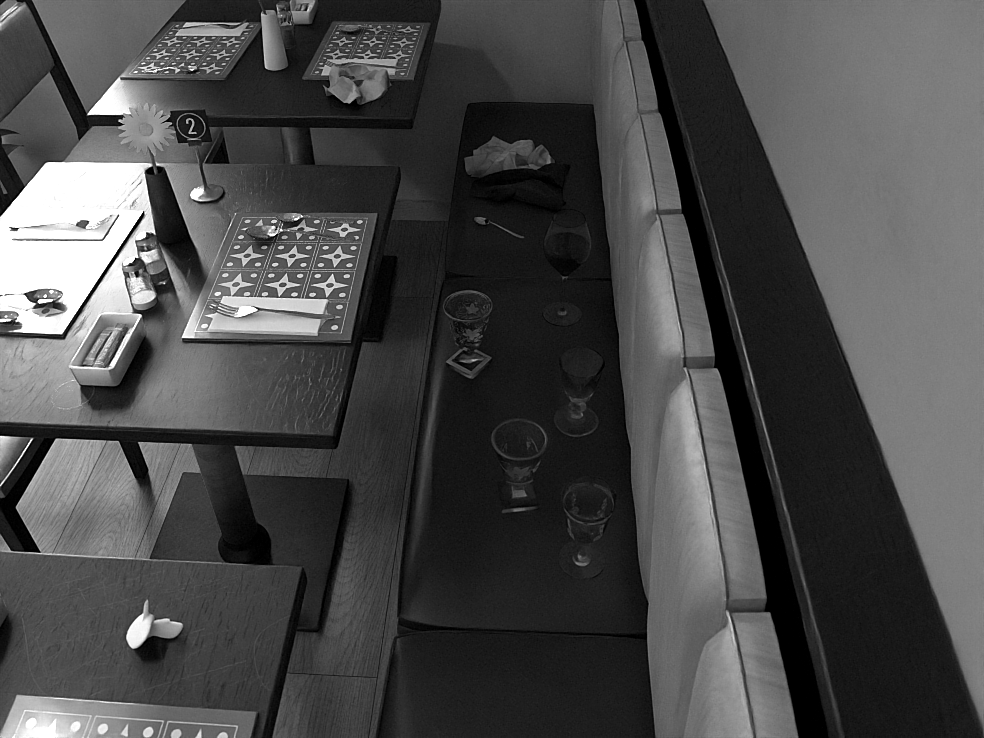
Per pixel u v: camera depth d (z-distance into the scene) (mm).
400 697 1175
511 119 2424
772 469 730
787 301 892
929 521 651
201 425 1140
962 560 599
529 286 1856
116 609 934
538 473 1468
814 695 716
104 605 937
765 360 825
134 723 833
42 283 1365
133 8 2445
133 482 2042
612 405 1587
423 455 1510
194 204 1545
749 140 1149
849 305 829
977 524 581
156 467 2077
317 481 2022
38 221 1495
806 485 710
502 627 1273
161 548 1880
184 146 2302
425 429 1560
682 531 781
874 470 722
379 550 1900
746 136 1158
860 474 719
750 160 1109
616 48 1572
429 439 1531
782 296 898
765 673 634
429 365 1696
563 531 1377
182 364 1229
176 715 840
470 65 2521
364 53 2026
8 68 2084
